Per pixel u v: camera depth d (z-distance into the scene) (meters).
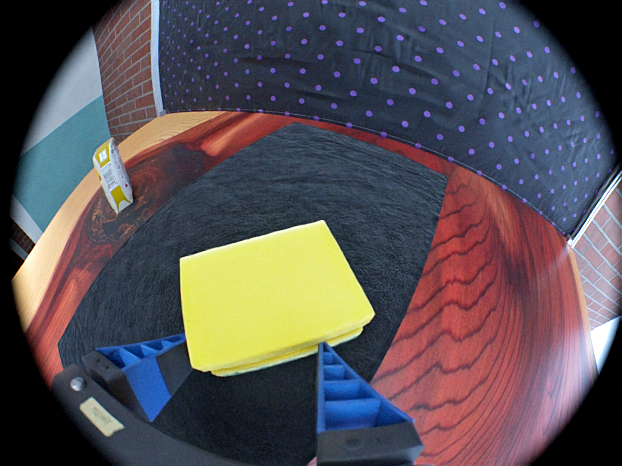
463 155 0.306
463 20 0.120
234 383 0.114
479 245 0.207
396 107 0.305
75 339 0.083
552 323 0.128
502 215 0.249
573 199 0.182
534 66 0.096
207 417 0.093
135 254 0.169
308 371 0.125
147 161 0.295
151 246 0.177
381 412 0.054
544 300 0.153
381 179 0.260
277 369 0.125
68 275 0.130
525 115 0.179
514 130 0.215
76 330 0.090
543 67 0.084
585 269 0.300
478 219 0.236
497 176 0.293
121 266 0.157
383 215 0.219
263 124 0.366
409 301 0.160
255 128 0.354
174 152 0.307
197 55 0.320
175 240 0.185
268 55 0.302
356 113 0.342
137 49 0.371
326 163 0.274
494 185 0.303
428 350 0.138
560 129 0.133
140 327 0.125
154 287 0.151
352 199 0.232
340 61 0.278
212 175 0.252
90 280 0.140
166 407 0.087
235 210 0.213
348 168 0.270
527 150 0.220
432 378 0.122
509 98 0.181
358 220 0.213
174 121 0.425
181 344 0.090
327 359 0.099
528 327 0.136
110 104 0.689
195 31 0.259
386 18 0.185
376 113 0.328
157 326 0.130
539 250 0.209
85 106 0.515
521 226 0.239
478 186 0.289
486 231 0.223
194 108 0.450
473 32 0.129
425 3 0.128
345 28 0.225
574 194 0.175
